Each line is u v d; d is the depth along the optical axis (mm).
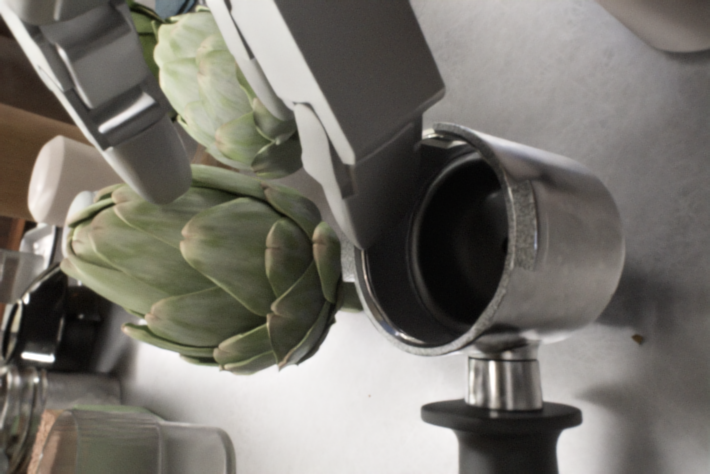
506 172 159
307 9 122
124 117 211
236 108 304
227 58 301
